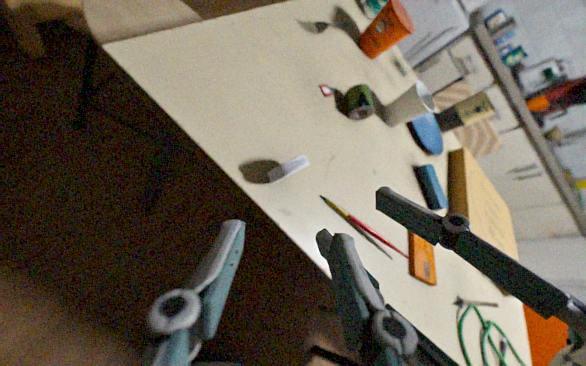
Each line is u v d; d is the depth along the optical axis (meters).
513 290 0.135
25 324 0.582
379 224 0.388
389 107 0.508
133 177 0.821
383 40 0.530
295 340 0.995
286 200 0.285
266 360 0.899
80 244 0.687
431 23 1.457
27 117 0.703
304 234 0.286
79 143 0.759
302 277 1.114
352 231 0.341
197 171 0.966
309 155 0.336
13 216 0.625
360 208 0.370
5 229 0.610
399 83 0.660
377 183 0.424
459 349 0.416
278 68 0.355
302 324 1.038
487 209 0.647
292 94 0.356
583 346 0.101
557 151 2.022
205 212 0.934
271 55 0.355
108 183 0.773
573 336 0.115
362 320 0.091
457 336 0.426
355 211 0.360
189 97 0.249
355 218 0.335
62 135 0.739
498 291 0.621
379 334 0.085
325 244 0.169
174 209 0.869
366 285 0.106
